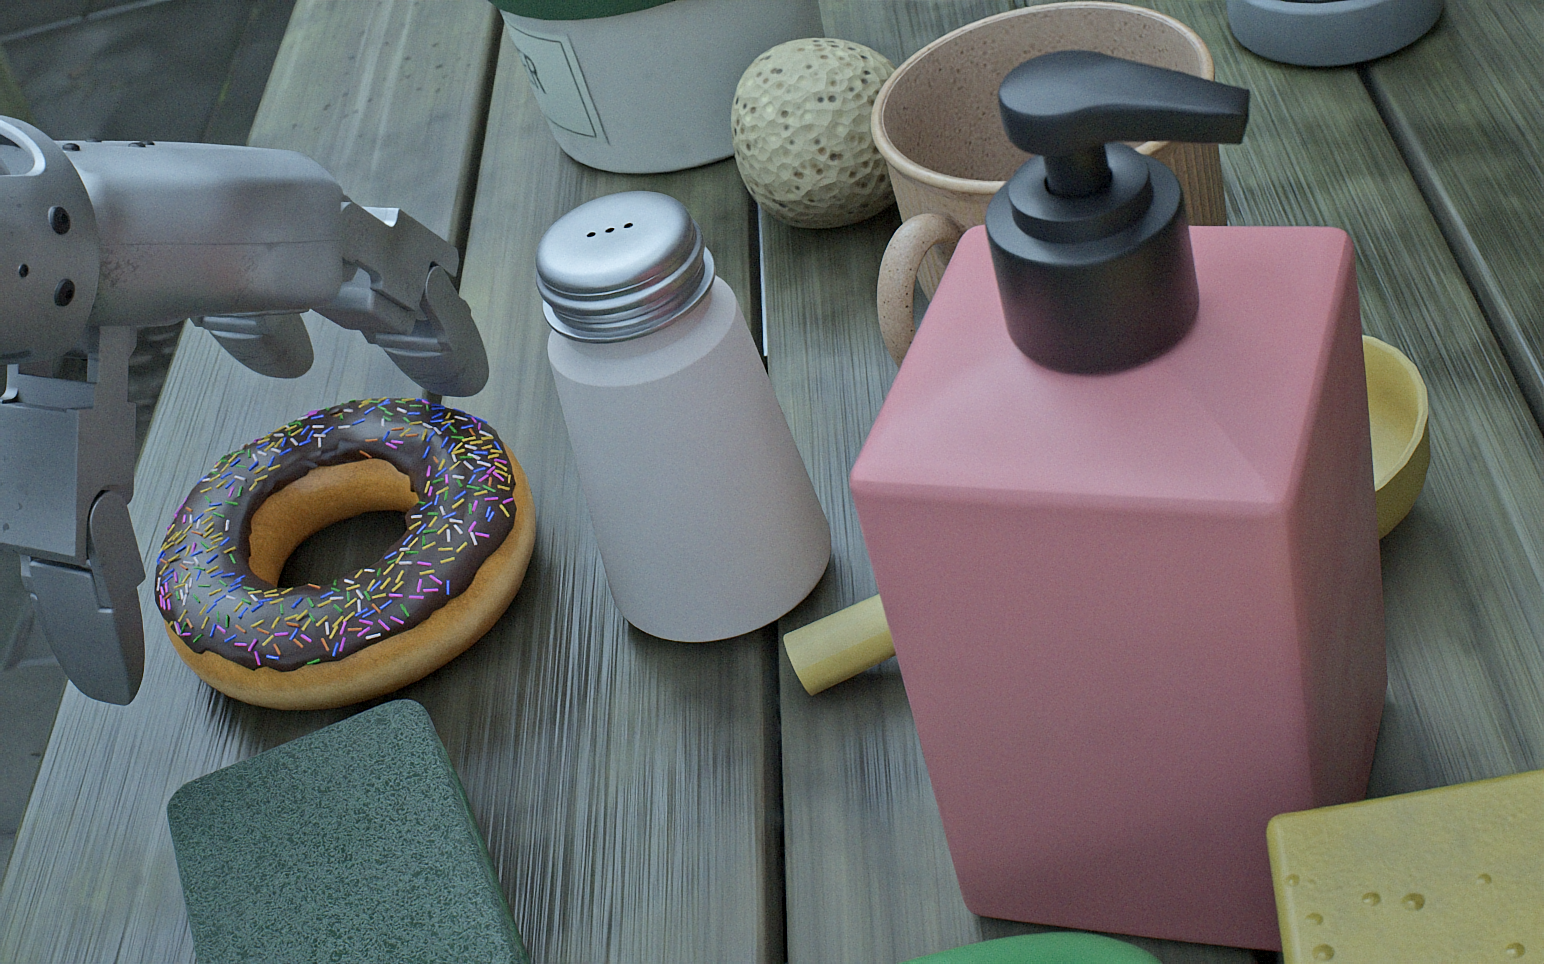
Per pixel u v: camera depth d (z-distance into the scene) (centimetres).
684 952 43.4
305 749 47.4
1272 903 37.7
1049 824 39.0
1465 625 44.7
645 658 51.7
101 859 50.3
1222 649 34.5
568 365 48.6
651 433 48.1
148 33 307.2
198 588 54.1
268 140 81.6
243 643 52.0
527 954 44.0
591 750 49.4
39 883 50.1
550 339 49.8
